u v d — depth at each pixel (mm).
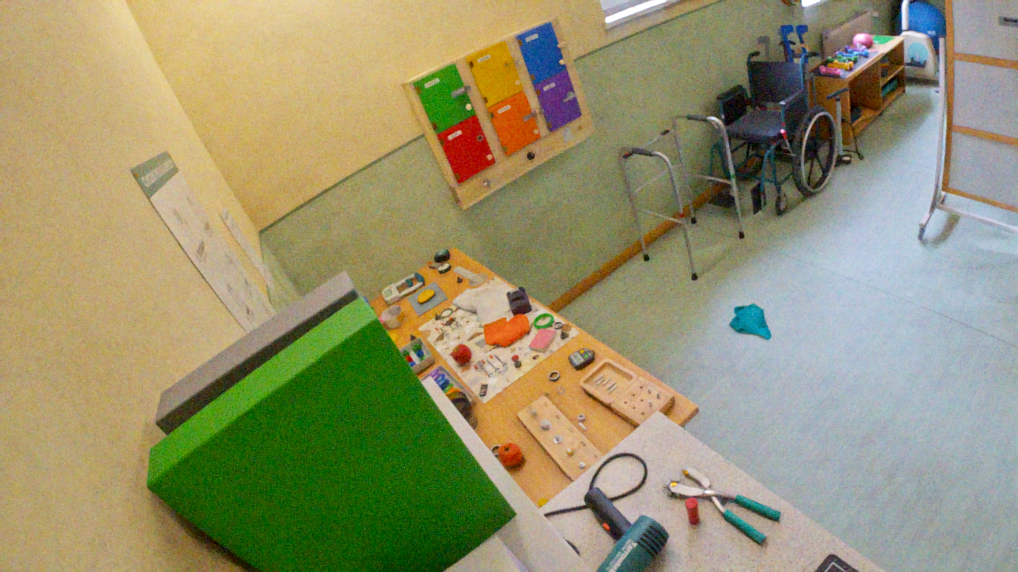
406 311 2107
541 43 2168
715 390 2088
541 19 2228
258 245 1687
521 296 1787
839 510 1441
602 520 851
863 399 1730
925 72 3586
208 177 1385
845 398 1773
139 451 297
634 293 2835
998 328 1628
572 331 1616
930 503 1287
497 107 2181
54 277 295
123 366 344
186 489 267
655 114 2823
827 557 658
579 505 935
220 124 1681
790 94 2749
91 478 225
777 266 2556
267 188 1876
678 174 3104
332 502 335
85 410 258
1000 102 1604
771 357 2101
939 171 2105
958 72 1720
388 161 2116
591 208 2819
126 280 438
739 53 3029
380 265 2274
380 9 1838
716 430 1926
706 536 785
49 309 270
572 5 2280
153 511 269
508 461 1237
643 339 2513
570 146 2484
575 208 2758
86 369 285
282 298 1512
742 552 734
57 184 362
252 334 364
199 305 649
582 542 867
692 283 2716
